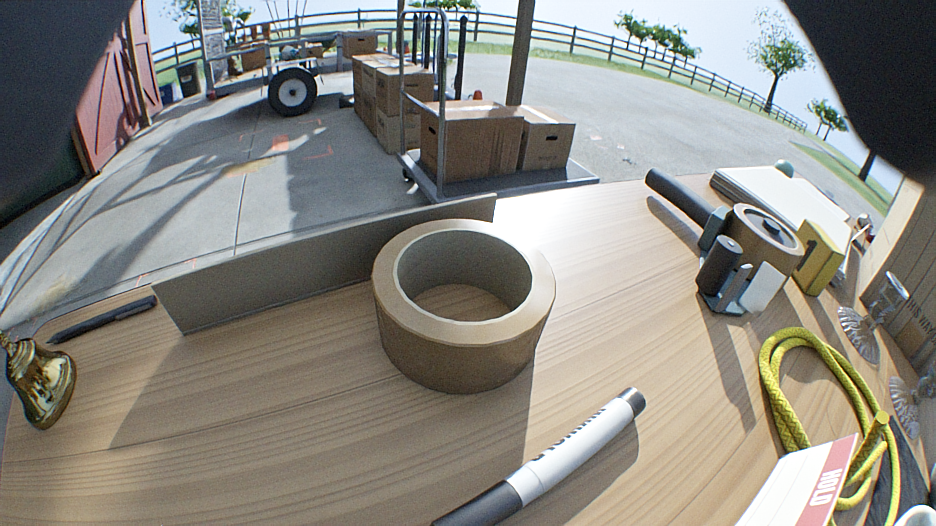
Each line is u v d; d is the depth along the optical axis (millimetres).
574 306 241
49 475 86
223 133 2609
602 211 348
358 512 133
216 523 114
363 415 171
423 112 1536
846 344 219
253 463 142
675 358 209
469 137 1447
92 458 111
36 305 937
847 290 297
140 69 2890
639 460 157
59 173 1806
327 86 3913
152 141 2664
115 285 1140
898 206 239
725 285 266
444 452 160
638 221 342
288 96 2725
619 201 371
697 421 173
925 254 153
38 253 1237
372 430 165
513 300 225
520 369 191
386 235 228
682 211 351
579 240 303
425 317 162
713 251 238
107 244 1355
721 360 208
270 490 133
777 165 605
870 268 288
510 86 2308
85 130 1804
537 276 189
